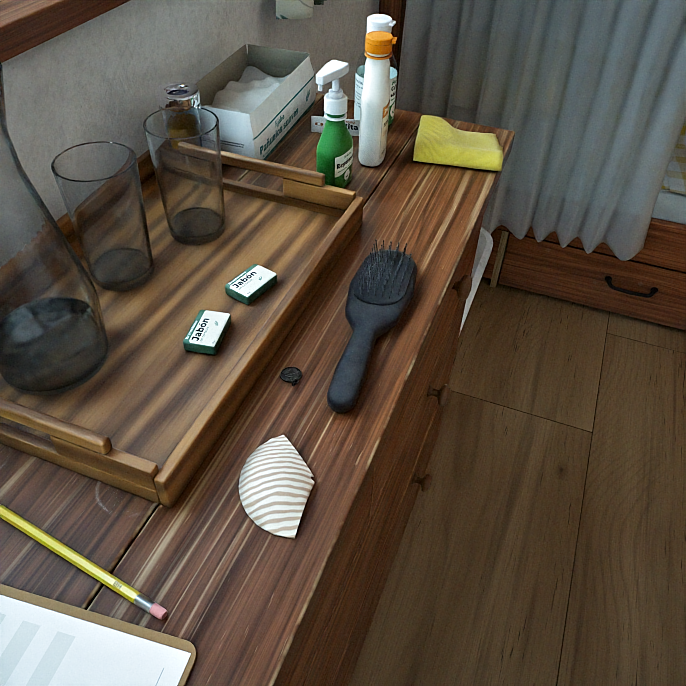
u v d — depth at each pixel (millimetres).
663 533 1452
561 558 1402
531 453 1601
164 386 572
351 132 937
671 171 1737
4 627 424
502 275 2020
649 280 1848
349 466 526
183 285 673
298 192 771
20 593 441
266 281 662
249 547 473
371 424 558
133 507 494
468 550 1409
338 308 666
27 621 427
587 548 1420
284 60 987
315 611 592
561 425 1667
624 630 1294
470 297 1604
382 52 786
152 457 517
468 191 838
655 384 1780
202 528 483
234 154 777
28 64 672
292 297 621
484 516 1470
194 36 932
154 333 620
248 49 991
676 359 1853
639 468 1577
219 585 452
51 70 703
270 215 771
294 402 573
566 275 1937
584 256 1874
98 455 478
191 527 483
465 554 1402
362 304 645
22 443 515
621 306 1936
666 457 1603
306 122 966
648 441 1637
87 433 473
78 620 428
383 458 736
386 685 1208
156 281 676
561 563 1393
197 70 962
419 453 1139
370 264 687
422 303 675
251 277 665
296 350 620
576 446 1620
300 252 720
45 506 492
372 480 702
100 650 415
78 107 755
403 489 1045
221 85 953
